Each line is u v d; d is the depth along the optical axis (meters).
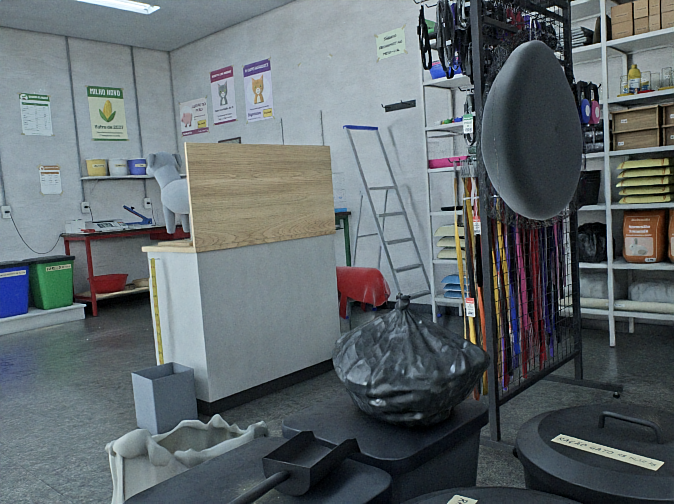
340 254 5.652
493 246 2.377
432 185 4.864
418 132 4.898
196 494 1.119
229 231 2.965
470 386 1.347
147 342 4.664
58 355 4.438
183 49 6.998
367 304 5.475
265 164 3.135
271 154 3.165
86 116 6.468
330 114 5.537
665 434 1.194
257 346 3.119
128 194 6.838
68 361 4.235
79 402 3.296
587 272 4.090
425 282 4.884
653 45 3.594
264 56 6.061
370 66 5.158
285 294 3.263
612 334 3.616
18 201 5.966
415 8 4.784
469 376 1.303
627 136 3.481
